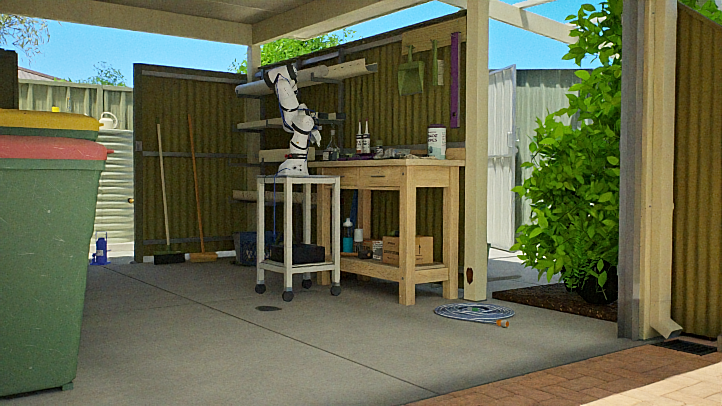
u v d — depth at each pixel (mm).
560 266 3964
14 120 2729
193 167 6261
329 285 4842
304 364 2782
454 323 3584
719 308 3115
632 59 3224
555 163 4313
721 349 3003
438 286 4775
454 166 4282
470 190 4217
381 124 5056
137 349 3016
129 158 7207
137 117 6026
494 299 4308
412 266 4100
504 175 7237
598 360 2869
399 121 4887
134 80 6013
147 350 2999
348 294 4468
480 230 4207
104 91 7621
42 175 2280
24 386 2320
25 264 2283
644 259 3195
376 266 4329
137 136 6030
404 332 3369
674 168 3283
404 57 4847
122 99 7738
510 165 7113
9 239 2242
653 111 3191
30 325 2311
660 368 2752
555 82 6977
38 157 2255
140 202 6062
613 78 3766
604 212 4094
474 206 4191
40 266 2311
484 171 4213
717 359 2893
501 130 7306
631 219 3241
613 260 3780
